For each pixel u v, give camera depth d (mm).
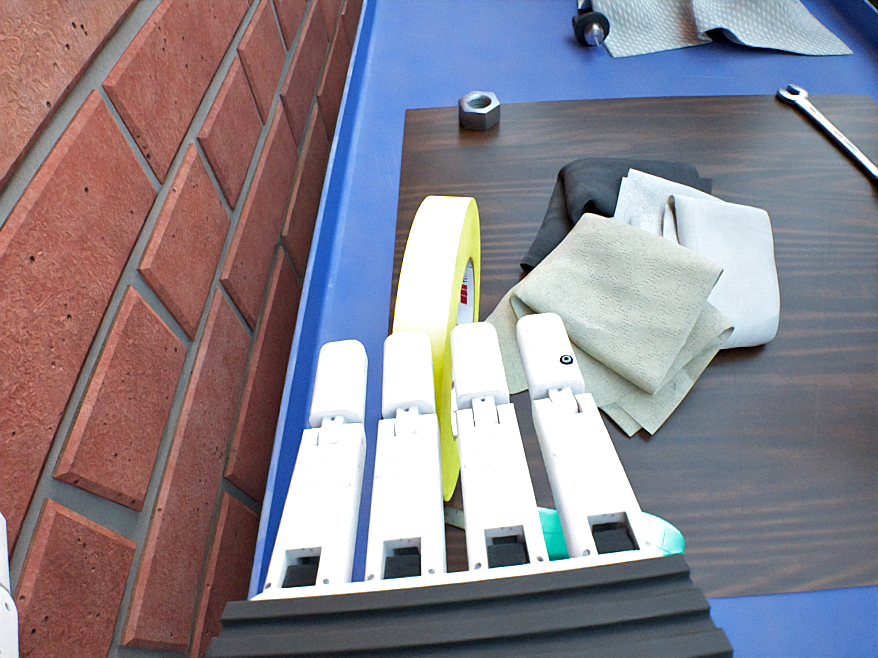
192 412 320
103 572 230
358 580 250
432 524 108
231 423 371
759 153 394
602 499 106
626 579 77
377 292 349
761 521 247
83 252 230
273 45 473
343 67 749
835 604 223
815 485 253
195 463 320
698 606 70
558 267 305
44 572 196
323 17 652
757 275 301
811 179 374
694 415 281
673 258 287
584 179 344
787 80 448
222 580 343
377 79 495
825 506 247
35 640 187
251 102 423
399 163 421
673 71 466
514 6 559
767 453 265
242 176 403
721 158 394
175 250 307
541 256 337
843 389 281
